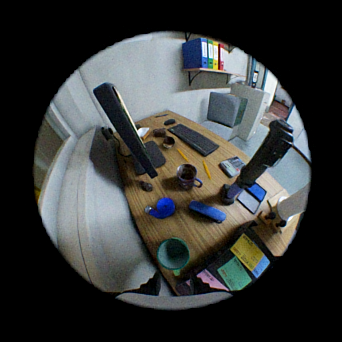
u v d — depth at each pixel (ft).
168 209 1.149
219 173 1.447
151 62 1.866
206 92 3.608
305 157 3.394
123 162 1.887
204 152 1.665
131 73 1.886
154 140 2.184
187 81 2.865
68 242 0.302
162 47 1.564
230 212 1.075
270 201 0.982
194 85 3.112
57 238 0.301
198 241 0.941
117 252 0.549
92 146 0.934
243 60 2.604
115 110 0.446
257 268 0.542
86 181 0.584
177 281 0.627
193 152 1.789
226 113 3.461
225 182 1.340
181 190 1.369
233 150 1.704
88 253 0.285
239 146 5.036
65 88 0.589
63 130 0.881
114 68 1.534
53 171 0.543
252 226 0.827
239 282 0.508
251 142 5.152
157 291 0.207
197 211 1.039
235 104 2.944
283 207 0.796
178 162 1.687
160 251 0.714
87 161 0.723
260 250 0.669
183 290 0.554
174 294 0.603
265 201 1.034
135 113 2.904
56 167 0.599
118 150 2.149
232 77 3.416
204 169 1.531
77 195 0.511
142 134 2.302
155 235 1.041
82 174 0.627
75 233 0.344
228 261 0.717
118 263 0.466
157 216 1.163
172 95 3.073
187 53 1.797
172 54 1.859
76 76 0.885
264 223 0.867
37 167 1.507
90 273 0.218
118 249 0.585
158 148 1.907
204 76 2.932
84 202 0.469
